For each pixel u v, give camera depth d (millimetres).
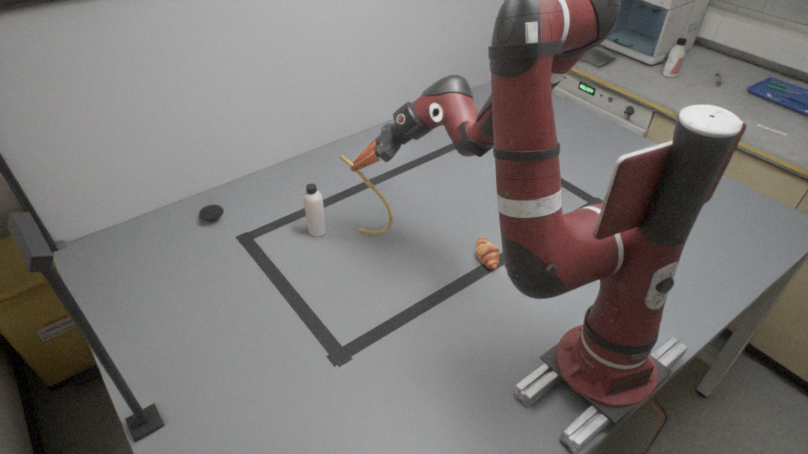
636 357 1055
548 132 834
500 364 1239
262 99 1679
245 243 1543
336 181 1765
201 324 1326
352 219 1622
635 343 1034
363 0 1712
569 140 1949
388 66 1917
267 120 1730
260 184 1753
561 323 1327
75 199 1493
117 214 1590
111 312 1355
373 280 1435
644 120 2227
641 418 2112
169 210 1654
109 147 1473
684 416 2119
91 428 2085
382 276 1446
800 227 1593
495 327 1318
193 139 1610
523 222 886
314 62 1723
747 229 1587
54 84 1314
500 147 865
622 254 953
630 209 867
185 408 1158
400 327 1318
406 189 1733
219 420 1137
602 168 1818
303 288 1414
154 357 1255
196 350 1269
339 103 1871
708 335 1301
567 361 1178
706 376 2118
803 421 2107
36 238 772
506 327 1318
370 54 1841
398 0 1794
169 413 1149
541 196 865
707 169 791
